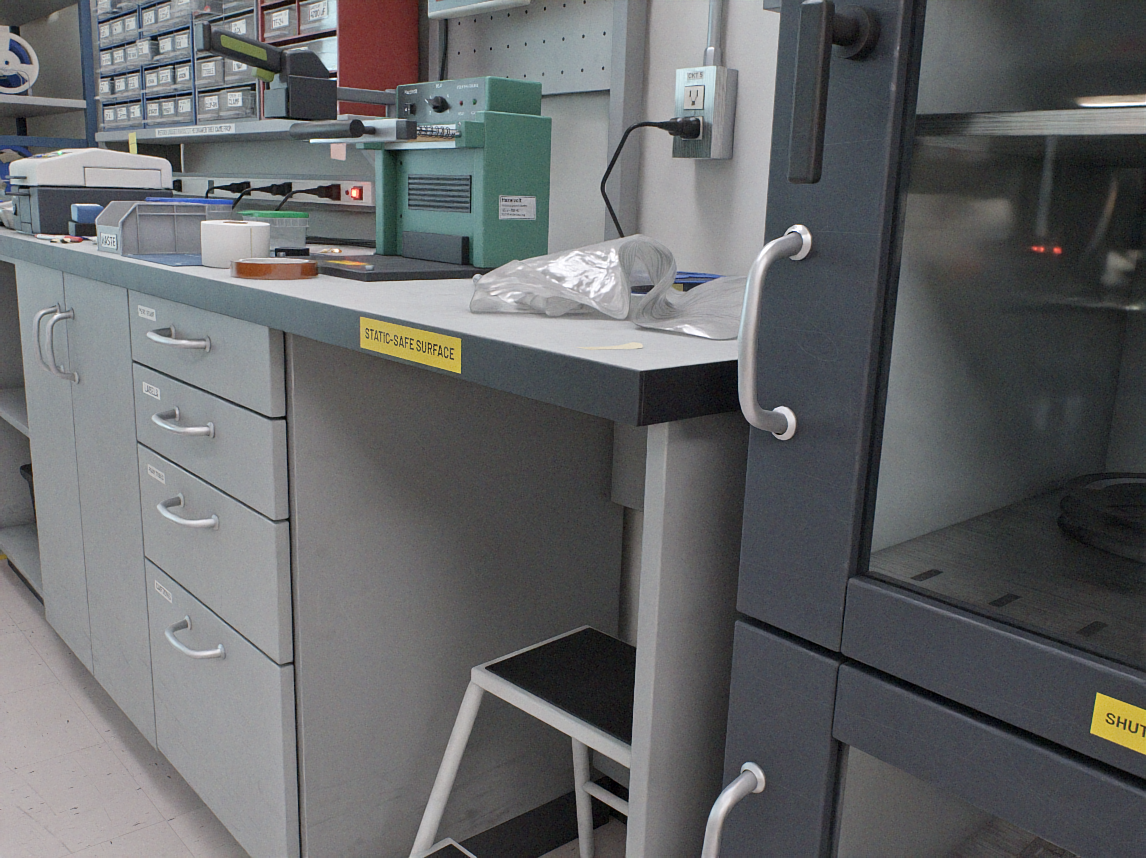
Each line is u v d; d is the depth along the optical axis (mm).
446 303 1020
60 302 1783
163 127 2320
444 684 1410
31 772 1776
